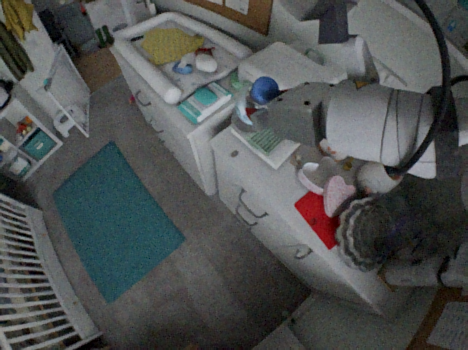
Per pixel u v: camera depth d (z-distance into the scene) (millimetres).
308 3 102
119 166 1528
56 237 1198
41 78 1258
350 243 476
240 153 676
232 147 686
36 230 1042
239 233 1348
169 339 955
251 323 1048
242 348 952
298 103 184
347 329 580
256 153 658
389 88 129
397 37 371
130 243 1255
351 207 530
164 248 1262
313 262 703
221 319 1058
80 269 1114
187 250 1276
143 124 1740
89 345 811
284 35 687
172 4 1070
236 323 1046
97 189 1423
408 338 290
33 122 1272
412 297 428
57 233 1216
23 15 697
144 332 959
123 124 1736
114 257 1193
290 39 680
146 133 1695
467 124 68
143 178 1503
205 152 889
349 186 572
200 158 895
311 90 204
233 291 1157
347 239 485
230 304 1112
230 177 804
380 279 471
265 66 432
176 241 1291
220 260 1255
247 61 439
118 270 1152
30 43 949
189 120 695
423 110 99
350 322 608
